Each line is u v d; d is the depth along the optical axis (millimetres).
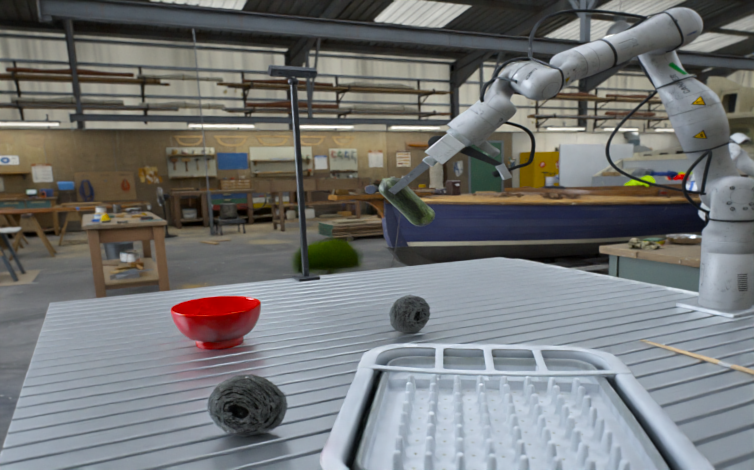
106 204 9144
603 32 13005
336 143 12762
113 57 10914
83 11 3506
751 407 704
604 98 15139
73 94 10540
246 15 3906
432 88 13841
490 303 1277
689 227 4723
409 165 13615
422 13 11073
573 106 15711
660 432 530
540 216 4411
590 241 4593
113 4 3567
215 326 949
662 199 4450
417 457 539
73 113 10773
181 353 974
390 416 630
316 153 12621
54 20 9950
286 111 11715
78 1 3488
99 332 1118
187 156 11490
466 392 688
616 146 11377
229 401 647
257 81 11504
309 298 1373
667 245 2556
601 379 674
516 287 1440
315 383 820
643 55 1137
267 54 12107
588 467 482
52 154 10528
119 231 4567
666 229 4652
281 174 12342
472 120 1035
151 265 5432
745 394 743
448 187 4796
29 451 637
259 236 9304
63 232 8710
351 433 546
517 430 540
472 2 10512
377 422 603
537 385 689
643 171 9884
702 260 1168
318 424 686
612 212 4414
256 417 640
